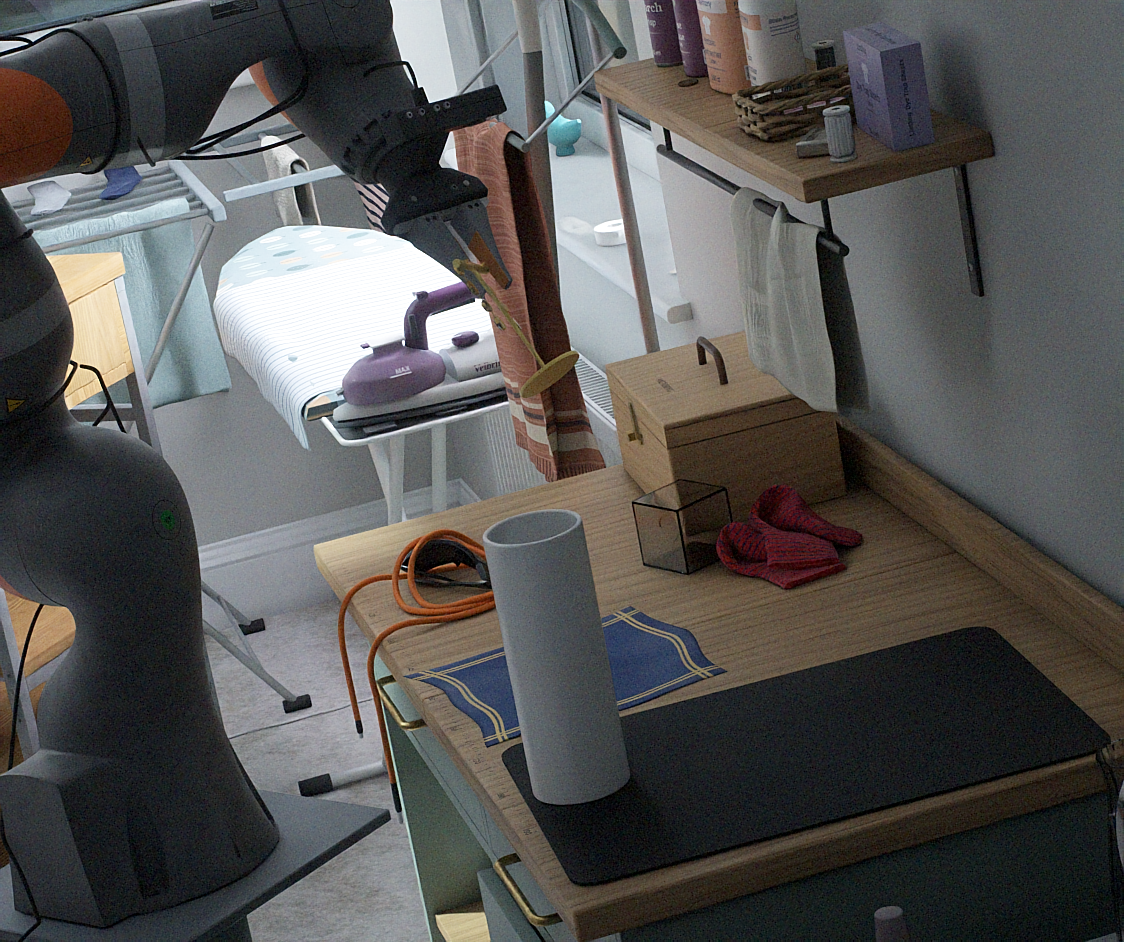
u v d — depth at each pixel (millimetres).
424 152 3117
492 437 5776
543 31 5828
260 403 6582
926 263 3624
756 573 3690
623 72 3962
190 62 3089
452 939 4142
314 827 3363
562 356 3045
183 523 3207
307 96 3151
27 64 3026
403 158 3137
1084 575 3390
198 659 3268
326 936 5211
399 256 5413
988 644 3376
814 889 3042
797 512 3731
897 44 3314
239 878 3276
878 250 3772
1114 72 3001
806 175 3307
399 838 5515
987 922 3096
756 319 3688
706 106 3697
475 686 3537
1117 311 3131
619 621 3642
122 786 3235
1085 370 3247
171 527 3189
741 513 3875
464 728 3433
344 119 3137
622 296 5009
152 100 3079
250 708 6211
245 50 3096
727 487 3863
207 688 3296
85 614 3192
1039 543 3496
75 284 5326
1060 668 3293
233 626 6378
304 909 5321
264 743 6031
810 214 3989
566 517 3180
